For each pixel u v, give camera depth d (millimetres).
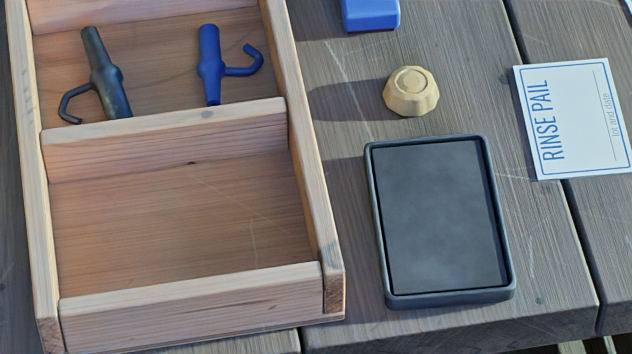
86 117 1110
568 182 1088
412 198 1066
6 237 1068
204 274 1040
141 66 1134
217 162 1088
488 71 1140
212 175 1082
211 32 1133
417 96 1110
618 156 1097
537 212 1074
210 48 1123
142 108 1114
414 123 1116
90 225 1061
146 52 1141
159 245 1052
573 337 1060
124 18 1151
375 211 1059
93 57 1116
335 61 1146
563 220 1071
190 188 1076
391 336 1025
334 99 1128
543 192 1083
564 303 1036
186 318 1000
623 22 1163
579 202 1078
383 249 1043
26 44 1092
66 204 1070
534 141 1104
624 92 1129
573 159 1096
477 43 1154
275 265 1043
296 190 1075
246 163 1087
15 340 1025
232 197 1072
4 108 1126
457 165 1080
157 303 983
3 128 1117
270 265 1043
